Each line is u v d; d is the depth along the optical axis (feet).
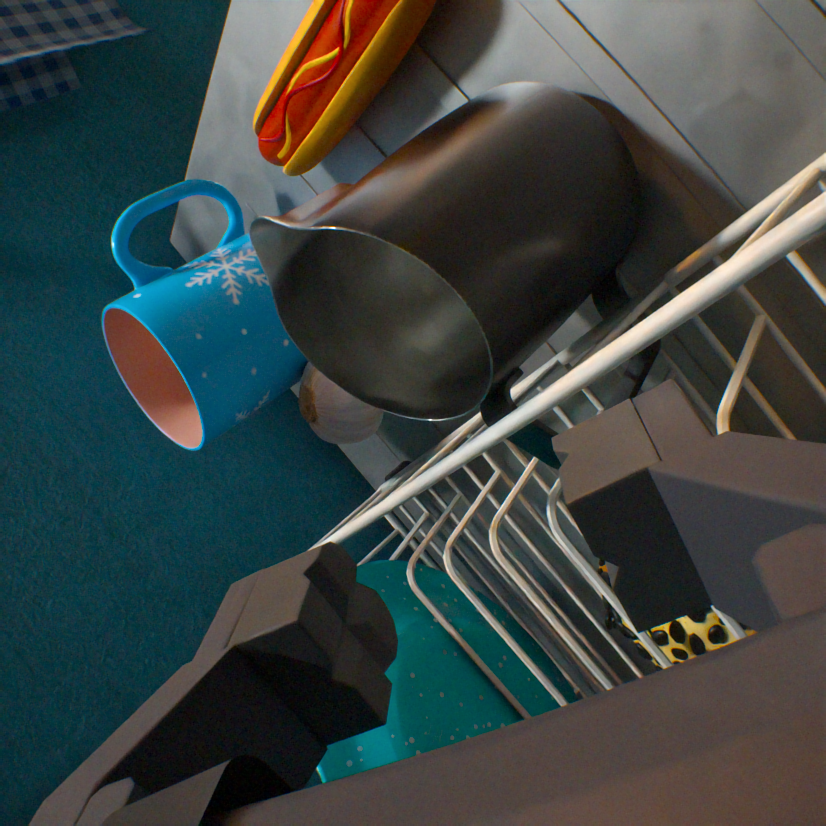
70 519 1.488
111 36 1.750
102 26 1.771
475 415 1.215
